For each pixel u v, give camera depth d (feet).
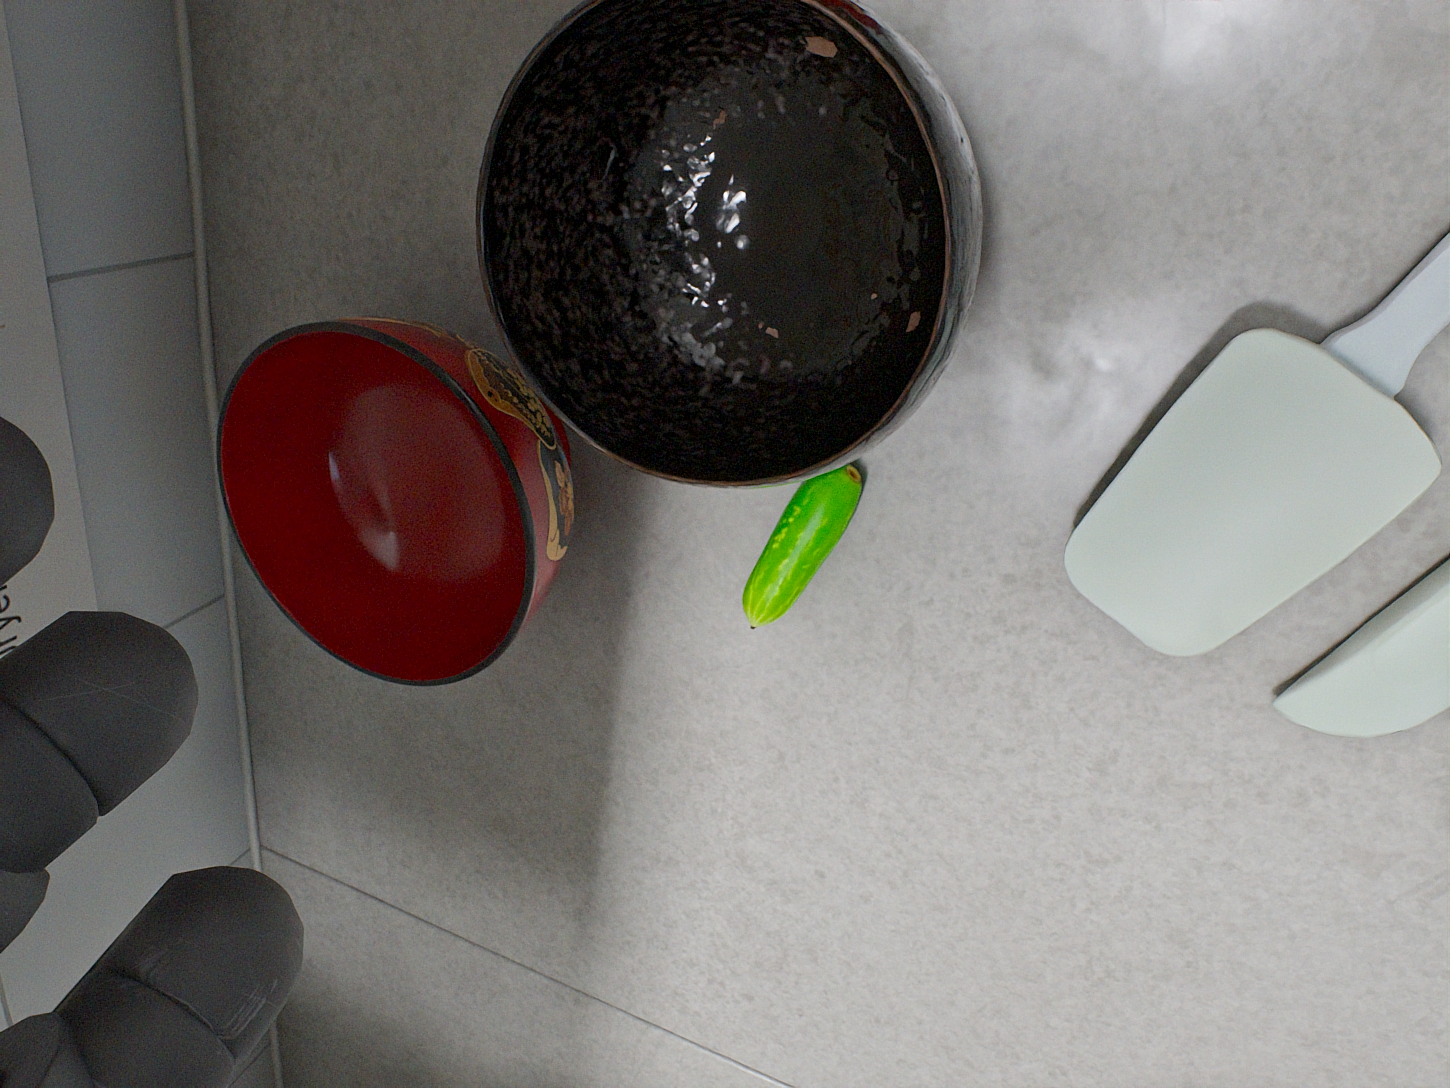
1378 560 0.905
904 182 0.874
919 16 0.879
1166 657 1.010
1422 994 1.042
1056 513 0.998
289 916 0.383
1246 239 0.850
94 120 1.099
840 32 0.804
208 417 1.363
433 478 1.210
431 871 1.566
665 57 0.867
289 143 1.167
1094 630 1.028
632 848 1.385
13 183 1.031
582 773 1.367
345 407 1.161
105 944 1.457
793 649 1.170
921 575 1.076
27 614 1.186
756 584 1.067
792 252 0.954
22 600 1.175
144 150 1.165
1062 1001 1.215
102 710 0.342
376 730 1.490
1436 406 0.844
